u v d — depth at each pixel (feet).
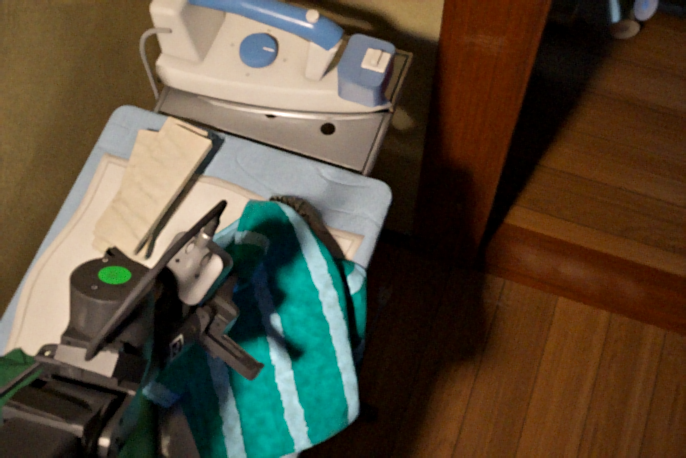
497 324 5.815
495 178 4.858
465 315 5.843
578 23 6.822
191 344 2.580
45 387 2.158
